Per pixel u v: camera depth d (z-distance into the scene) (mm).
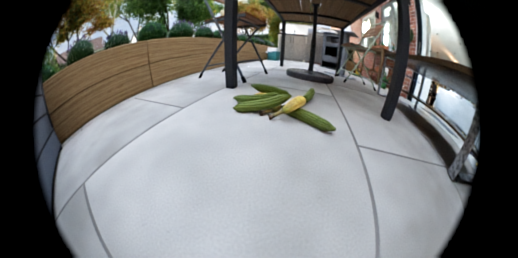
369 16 2119
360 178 201
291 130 348
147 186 173
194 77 1037
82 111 306
